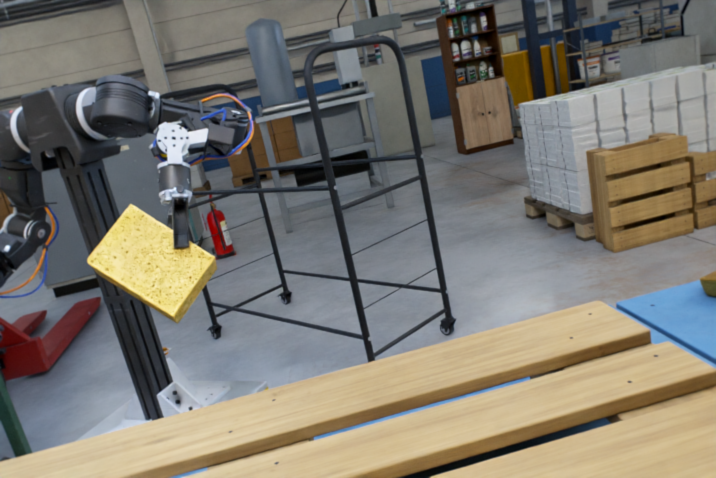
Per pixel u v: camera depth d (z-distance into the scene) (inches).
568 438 27.60
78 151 47.49
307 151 215.49
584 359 35.37
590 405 29.68
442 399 34.50
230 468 31.08
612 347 35.48
